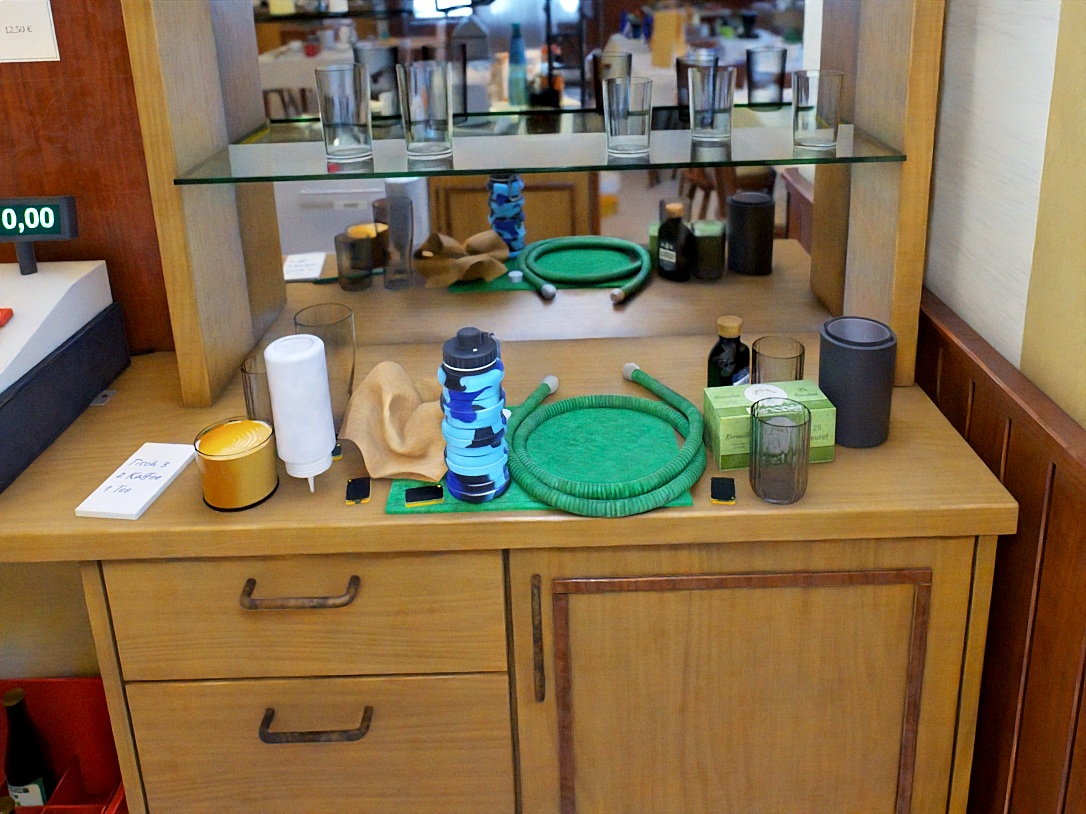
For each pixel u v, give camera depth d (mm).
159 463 1081
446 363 957
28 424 1100
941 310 1218
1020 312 1044
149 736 1070
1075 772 930
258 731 1031
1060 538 945
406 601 1019
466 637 1032
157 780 1088
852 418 1064
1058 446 902
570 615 1024
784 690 1051
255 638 1033
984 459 1109
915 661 1032
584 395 1181
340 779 1087
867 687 1049
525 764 1080
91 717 1463
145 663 1042
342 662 1041
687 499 981
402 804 1097
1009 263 1066
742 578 1003
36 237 1249
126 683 1054
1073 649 927
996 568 1087
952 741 1070
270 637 1032
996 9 1077
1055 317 971
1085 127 905
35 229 1248
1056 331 970
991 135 1100
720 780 1086
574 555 1003
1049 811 984
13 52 1282
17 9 1266
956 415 1184
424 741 1071
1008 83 1055
